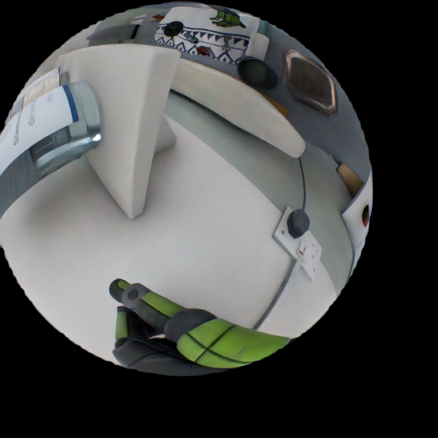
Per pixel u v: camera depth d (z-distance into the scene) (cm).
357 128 13.9
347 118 16.8
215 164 28.6
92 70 9.6
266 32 18.3
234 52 31.0
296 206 28.9
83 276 13.1
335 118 21.2
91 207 18.1
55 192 17.4
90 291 12.3
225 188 25.9
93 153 17.5
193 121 35.9
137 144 10.2
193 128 33.9
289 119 32.7
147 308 5.6
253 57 22.9
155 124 9.9
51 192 17.1
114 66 7.6
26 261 10.1
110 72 8.1
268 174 32.0
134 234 17.9
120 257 15.8
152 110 8.8
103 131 12.7
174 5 32.8
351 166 22.1
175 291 15.1
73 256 13.9
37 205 15.2
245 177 28.9
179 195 22.7
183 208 21.7
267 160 35.3
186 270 16.9
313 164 47.7
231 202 24.5
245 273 18.1
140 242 17.5
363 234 21.6
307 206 30.4
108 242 16.4
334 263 22.3
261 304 15.5
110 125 11.2
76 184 19.2
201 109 41.4
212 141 32.8
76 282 12.3
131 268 15.5
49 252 12.8
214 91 33.1
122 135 10.6
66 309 9.4
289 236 22.4
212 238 20.2
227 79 29.2
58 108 8.2
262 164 33.5
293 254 20.5
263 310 14.9
